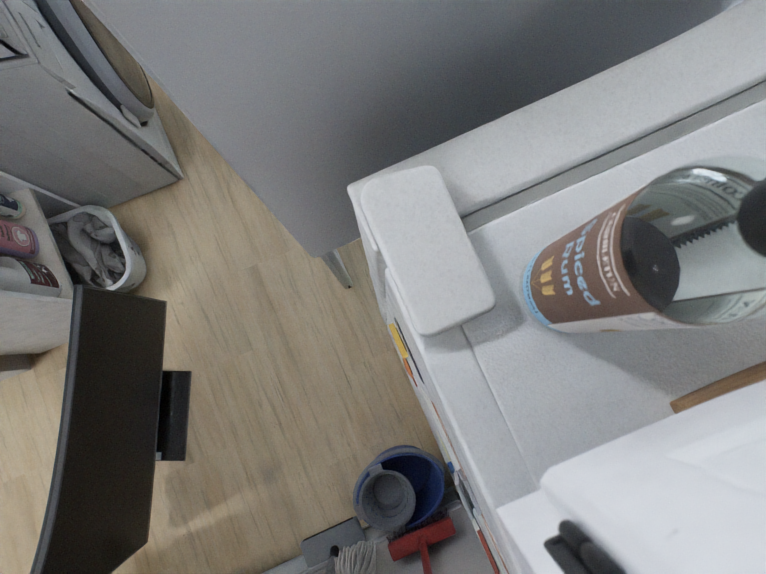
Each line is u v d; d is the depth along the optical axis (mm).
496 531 429
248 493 2002
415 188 391
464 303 382
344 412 2033
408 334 458
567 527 206
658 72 425
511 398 394
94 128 1584
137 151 1787
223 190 2125
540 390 395
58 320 1741
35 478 2009
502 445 390
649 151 418
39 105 1424
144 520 1887
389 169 417
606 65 833
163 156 1887
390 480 1864
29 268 1559
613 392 395
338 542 1771
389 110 630
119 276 1953
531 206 410
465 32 537
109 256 1934
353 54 484
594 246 254
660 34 817
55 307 1605
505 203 428
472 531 1598
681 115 423
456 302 383
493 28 556
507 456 390
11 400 2039
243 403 2036
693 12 800
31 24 1364
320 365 2052
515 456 390
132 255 1942
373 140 695
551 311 340
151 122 1923
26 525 1994
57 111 1464
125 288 1968
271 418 2030
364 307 2076
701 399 371
